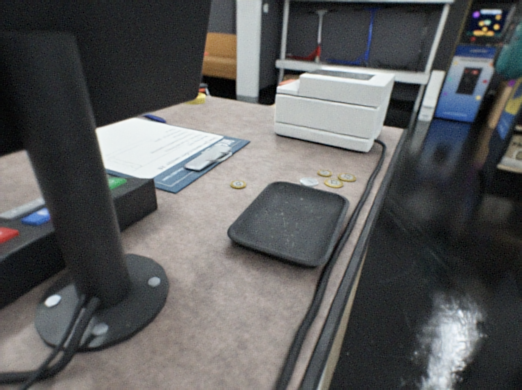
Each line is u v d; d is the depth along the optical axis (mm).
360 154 572
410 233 1931
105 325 235
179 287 280
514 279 1628
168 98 305
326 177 484
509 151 2503
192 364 221
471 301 1486
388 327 1339
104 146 544
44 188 194
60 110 173
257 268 305
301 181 465
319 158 548
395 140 645
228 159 529
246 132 653
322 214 385
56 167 186
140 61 254
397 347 1261
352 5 4541
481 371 1196
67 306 250
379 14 4438
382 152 563
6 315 250
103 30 215
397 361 1210
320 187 455
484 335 1331
